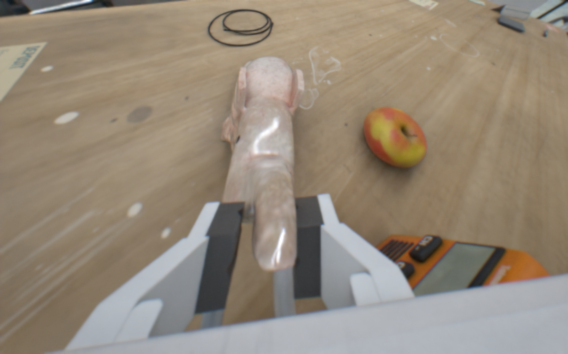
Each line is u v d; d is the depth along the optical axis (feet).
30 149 0.480
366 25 1.460
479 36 1.743
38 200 0.414
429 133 0.760
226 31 1.046
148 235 0.405
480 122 0.865
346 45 1.171
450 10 2.249
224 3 1.300
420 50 1.306
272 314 0.357
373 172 0.598
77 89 0.627
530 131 0.881
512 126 0.884
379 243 0.466
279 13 1.339
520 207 0.599
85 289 0.340
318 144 0.636
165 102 0.650
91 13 0.947
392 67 1.078
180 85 0.715
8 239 0.366
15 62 0.660
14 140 0.489
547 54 1.712
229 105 0.688
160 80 0.715
